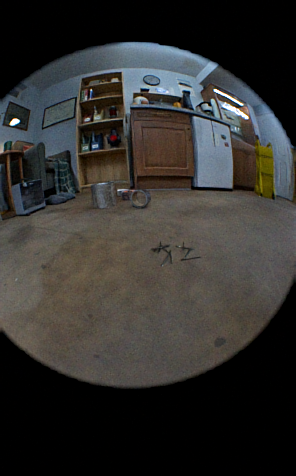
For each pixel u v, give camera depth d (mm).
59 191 1286
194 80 995
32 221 534
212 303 126
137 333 105
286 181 900
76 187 1673
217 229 350
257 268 150
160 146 1032
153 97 1152
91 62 656
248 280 136
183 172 1116
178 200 761
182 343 79
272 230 259
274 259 142
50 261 245
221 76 527
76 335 93
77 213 615
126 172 1621
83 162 1479
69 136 1415
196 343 73
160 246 297
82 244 325
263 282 111
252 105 893
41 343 59
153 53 512
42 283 175
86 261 255
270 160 705
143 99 840
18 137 1001
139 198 869
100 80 917
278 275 96
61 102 1150
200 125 874
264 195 931
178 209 580
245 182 1297
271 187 813
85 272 221
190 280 184
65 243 329
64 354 57
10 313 80
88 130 1368
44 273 203
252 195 983
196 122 899
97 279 204
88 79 892
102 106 1251
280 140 678
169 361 57
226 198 800
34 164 863
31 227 453
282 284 69
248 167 1214
